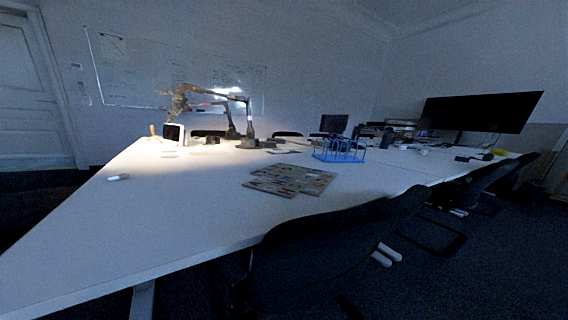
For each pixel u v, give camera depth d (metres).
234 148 1.208
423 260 1.056
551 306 0.821
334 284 0.432
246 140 1.214
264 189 0.501
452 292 0.858
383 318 0.721
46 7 1.666
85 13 1.786
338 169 0.809
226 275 0.309
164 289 0.779
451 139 3.128
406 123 3.294
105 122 2.152
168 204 0.398
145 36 2.049
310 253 0.265
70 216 0.331
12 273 0.213
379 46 3.781
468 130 2.678
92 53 1.891
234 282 0.308
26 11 1.624
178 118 2.500
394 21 3.390
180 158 0.815
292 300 0.396
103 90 2.031
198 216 0.359
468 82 2.911
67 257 0.241
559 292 0.899
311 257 0.282
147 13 1.991
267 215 0.381
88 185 0.468
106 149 2.248
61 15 1.722
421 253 1.115
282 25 2.710
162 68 2.208
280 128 3.350
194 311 0.700
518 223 1.583
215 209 0.391
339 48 3.332
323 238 0.246
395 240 1.226
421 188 0.406
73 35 1.800
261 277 0.327
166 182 0.523
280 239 0.235
